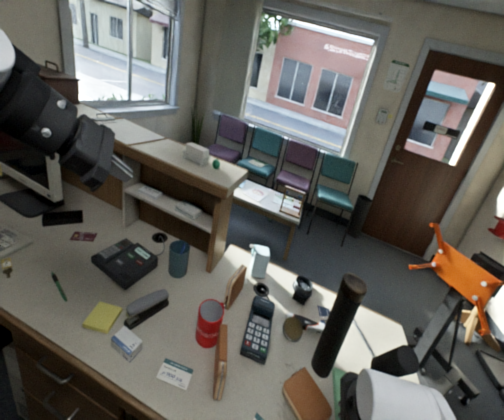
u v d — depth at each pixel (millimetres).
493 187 2893
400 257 3249
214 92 3703
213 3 3363
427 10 2680
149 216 1147
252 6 3104
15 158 996
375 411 342
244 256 1148
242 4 3128
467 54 2662
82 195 1211
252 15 3132
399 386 360
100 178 436
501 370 1992
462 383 1665
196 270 992
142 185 1086
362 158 3293
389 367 398
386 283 2663
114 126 1080
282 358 769
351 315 660
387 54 2896
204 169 947
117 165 487
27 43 1636
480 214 2974
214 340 730
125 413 687
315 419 626
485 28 2578
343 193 3275
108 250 901
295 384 687
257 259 1016
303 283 1023
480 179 2938
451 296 1484
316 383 730
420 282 2857
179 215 967
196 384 644
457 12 2611
